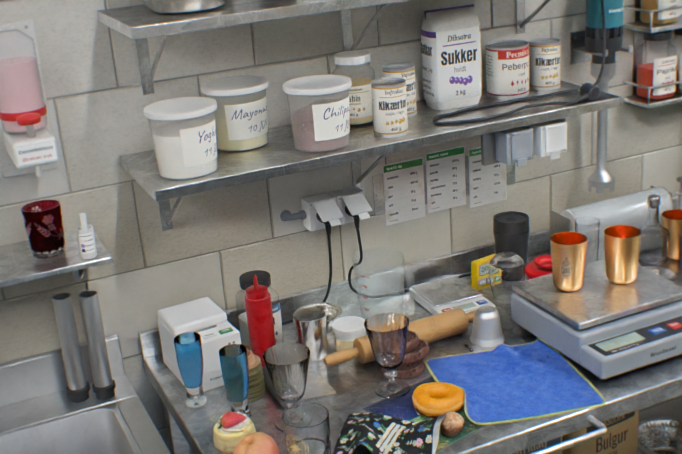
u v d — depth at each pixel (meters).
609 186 2.557
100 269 2.156
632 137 2.679
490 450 1.832
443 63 2.223
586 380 2.006
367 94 2.158
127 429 1.999
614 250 2.135
